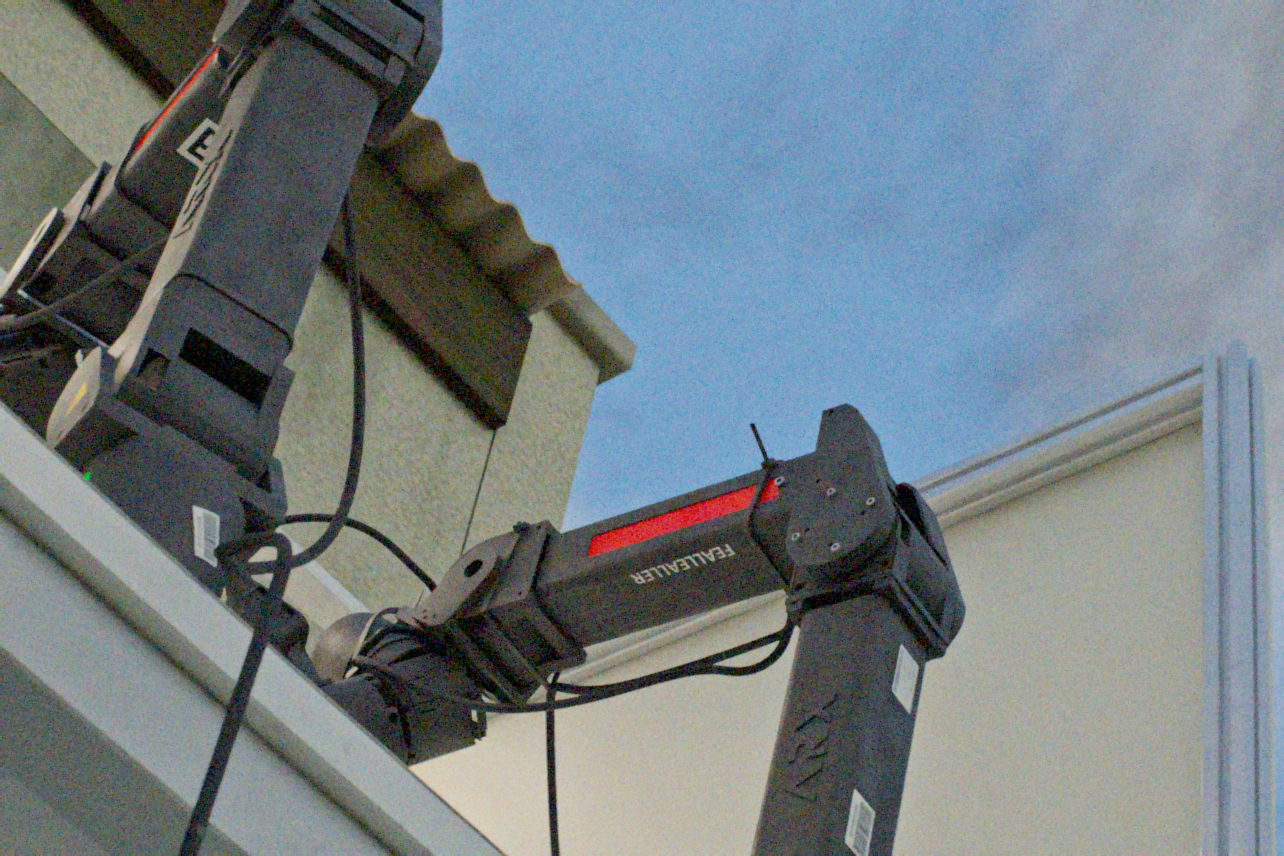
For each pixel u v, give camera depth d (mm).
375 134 1191
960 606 1373
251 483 962
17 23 2801
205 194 1075
